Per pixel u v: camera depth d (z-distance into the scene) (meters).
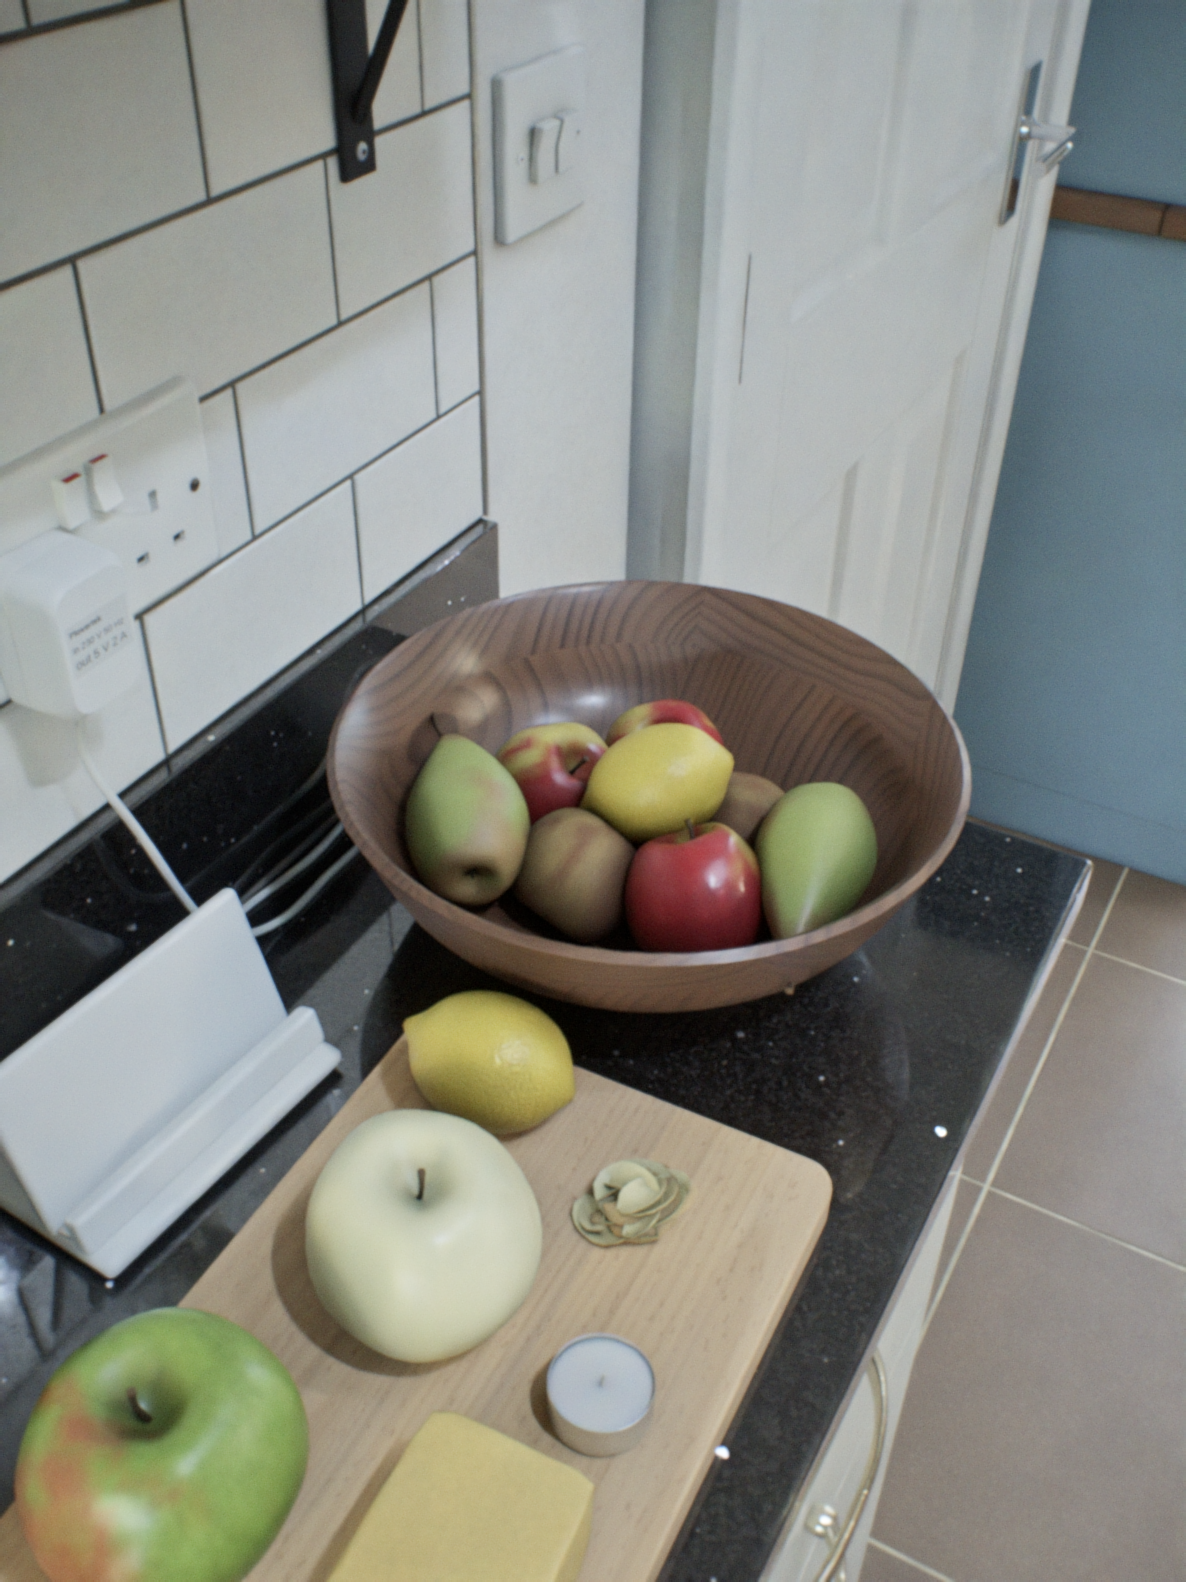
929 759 0.752
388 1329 0.537
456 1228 0.538
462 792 0.716
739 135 0.935
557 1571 0.475
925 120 1.280
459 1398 0.557
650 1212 0.603
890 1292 0.619
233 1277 0.595
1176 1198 1.776
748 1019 0.734
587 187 0.915
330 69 0.670
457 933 0.650
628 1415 0.537
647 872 0.708
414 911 0.673
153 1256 0.625
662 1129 0.655
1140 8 1.655
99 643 0.590
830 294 1.216
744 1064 0.712
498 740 0.832
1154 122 1.707
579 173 0.884
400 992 0.744
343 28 0.662
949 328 1.541
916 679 0.779
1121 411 1.885
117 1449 0.466
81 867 0.674
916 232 1.352
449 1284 0.533
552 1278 0.597
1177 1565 1.446
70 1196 0.623
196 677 0.720
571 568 1.057
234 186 0.641
